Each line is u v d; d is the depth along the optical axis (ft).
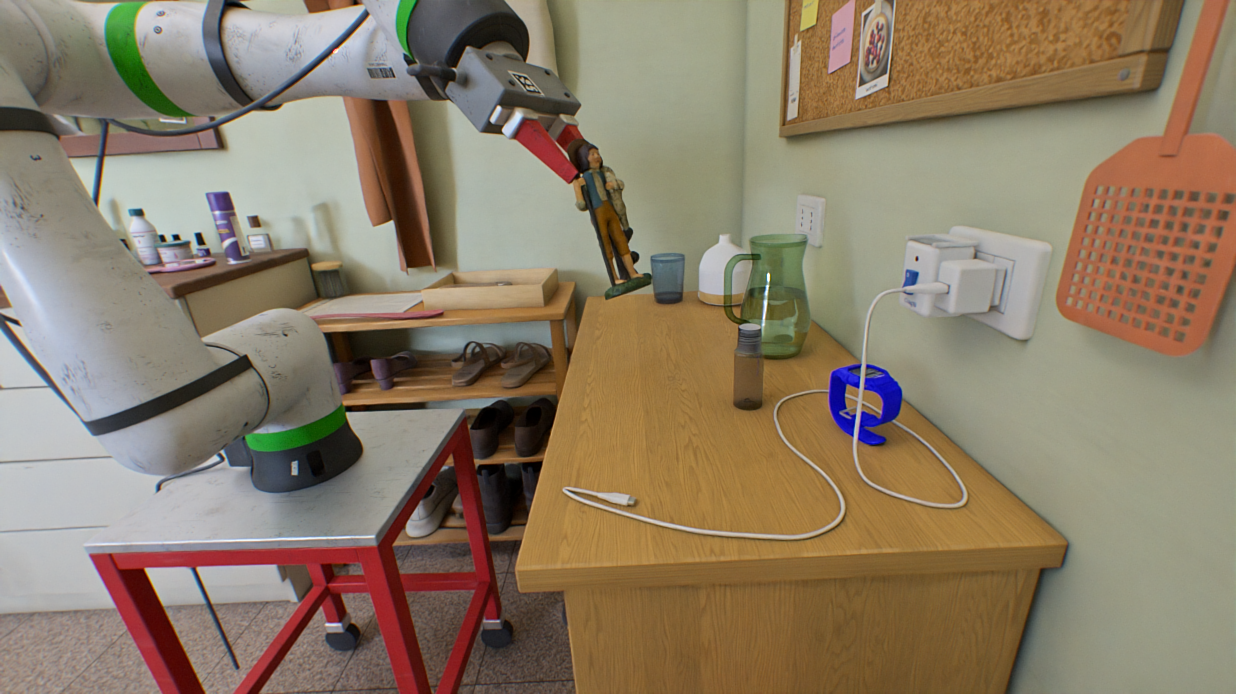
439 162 4.473
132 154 4.431
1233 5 0.863
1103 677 1.180
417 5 1.425
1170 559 1.015
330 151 4.435
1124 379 1.091
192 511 2.352
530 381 4.285
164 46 1.847
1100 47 1.068
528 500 4.542
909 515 1.358
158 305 1.790
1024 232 1.345
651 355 2.552
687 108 4.337
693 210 4.631
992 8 1.369
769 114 3.614
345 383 4.172
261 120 4.345
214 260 3.990
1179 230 0.891
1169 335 0.910
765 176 3.802
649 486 1.539
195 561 2.199
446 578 3.621
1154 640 1.056
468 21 1.399
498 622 3.698
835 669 1.404
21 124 1.552
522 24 1.524
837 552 1.251
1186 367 0.967
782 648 1.375
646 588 1.298
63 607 4.367
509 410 4.927
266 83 1.962
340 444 2.601
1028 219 1.329
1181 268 0.886
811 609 1.327
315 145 4.417
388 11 1.479
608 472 1.619
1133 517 1.087
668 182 4.545
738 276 3.213
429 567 4.631
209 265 3.925
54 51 1.701
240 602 4.366
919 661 1.396
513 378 4.183
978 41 1.428
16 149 1.540
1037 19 1.224
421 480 2.589
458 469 3.258
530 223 4.661
